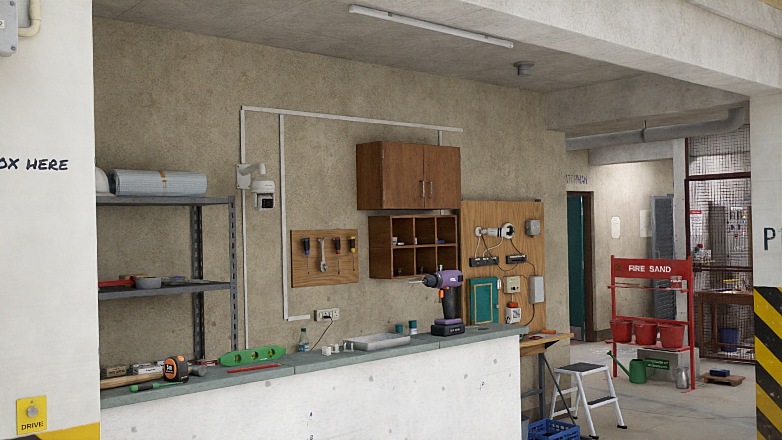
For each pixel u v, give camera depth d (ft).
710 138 27.868
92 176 5.378
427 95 16.568
